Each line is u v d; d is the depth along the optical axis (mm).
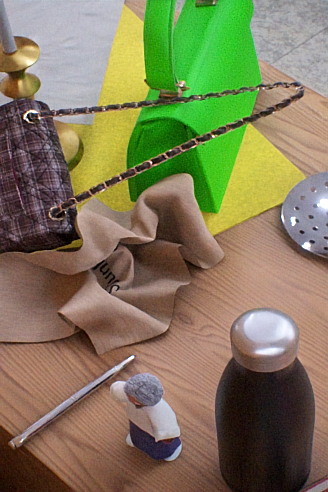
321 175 1137
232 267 1097
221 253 1090
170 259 1074
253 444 837
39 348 1055
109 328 1047
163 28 994
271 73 1252
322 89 2250
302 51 2317
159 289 1049
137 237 1042
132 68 1265
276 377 778
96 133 1209
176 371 1031
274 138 1194
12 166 1070
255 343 746
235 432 835
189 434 993
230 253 1107
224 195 1148
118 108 1040
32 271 1089
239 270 1095
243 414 810
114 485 968
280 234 1118
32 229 1053
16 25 1320
